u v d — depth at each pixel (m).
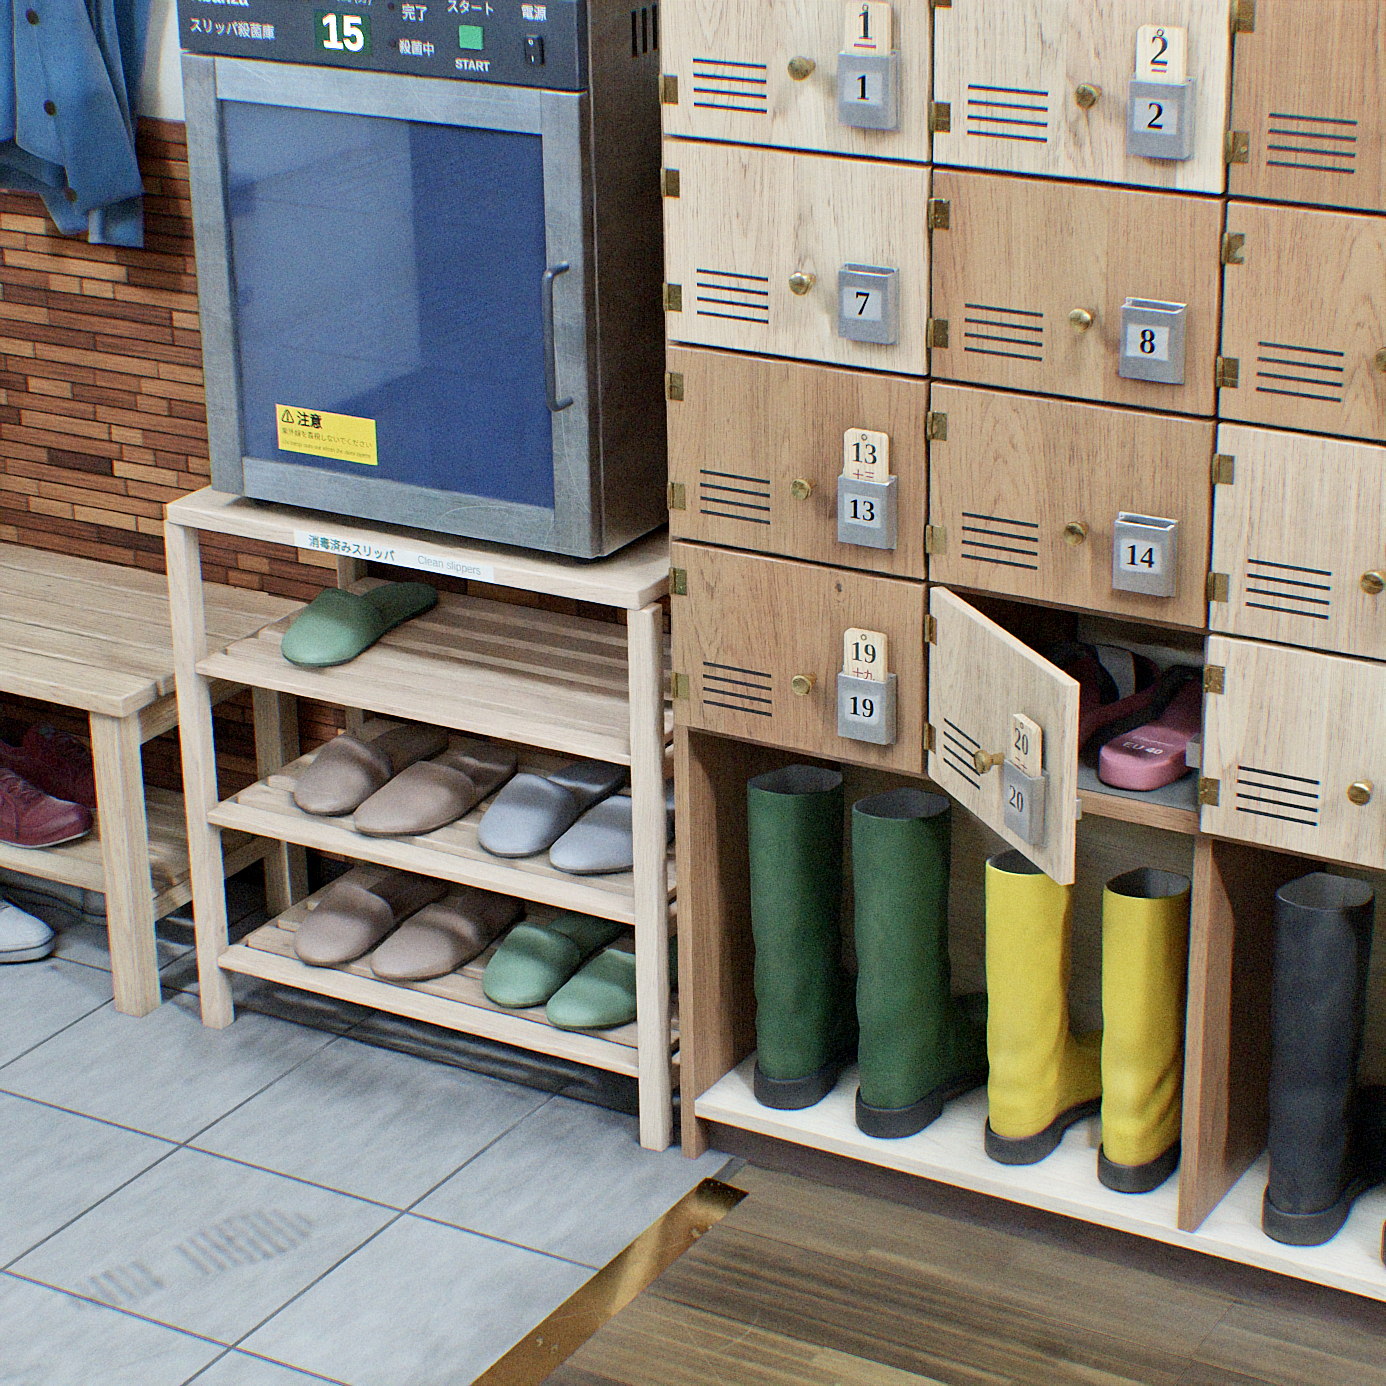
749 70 3.149
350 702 3.683
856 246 3.152
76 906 4.240
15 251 4.194
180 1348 3.316
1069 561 3.147
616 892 3.656
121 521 4.251
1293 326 2.954
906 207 3.112
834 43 3.094
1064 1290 3.396
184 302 4.076
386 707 3.659
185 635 3.772
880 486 3.205
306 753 4.223
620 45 3.321
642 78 3.368
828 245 3.168
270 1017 3.983
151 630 4.018
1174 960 3.343
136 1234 3.521
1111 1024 3.360
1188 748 3.170
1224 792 3.143
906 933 3.443
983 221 3.076
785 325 3.221
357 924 3.913
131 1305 3.391
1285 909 3.196
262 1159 3.666
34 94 3.841
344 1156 3.669
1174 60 2.914
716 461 3.313
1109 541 3.118
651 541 3.569
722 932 3.609
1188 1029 3.269
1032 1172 3.464
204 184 3.548
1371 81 2.844
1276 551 3.034
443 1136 3.707
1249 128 2.914
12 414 4.284
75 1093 3.814
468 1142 3.693
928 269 3.128
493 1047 3.902
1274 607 3.053
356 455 3.574
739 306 3.240
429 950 3.855
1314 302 2.936
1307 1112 3.265
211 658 3.797
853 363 3.196
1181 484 3.061
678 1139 3.692
